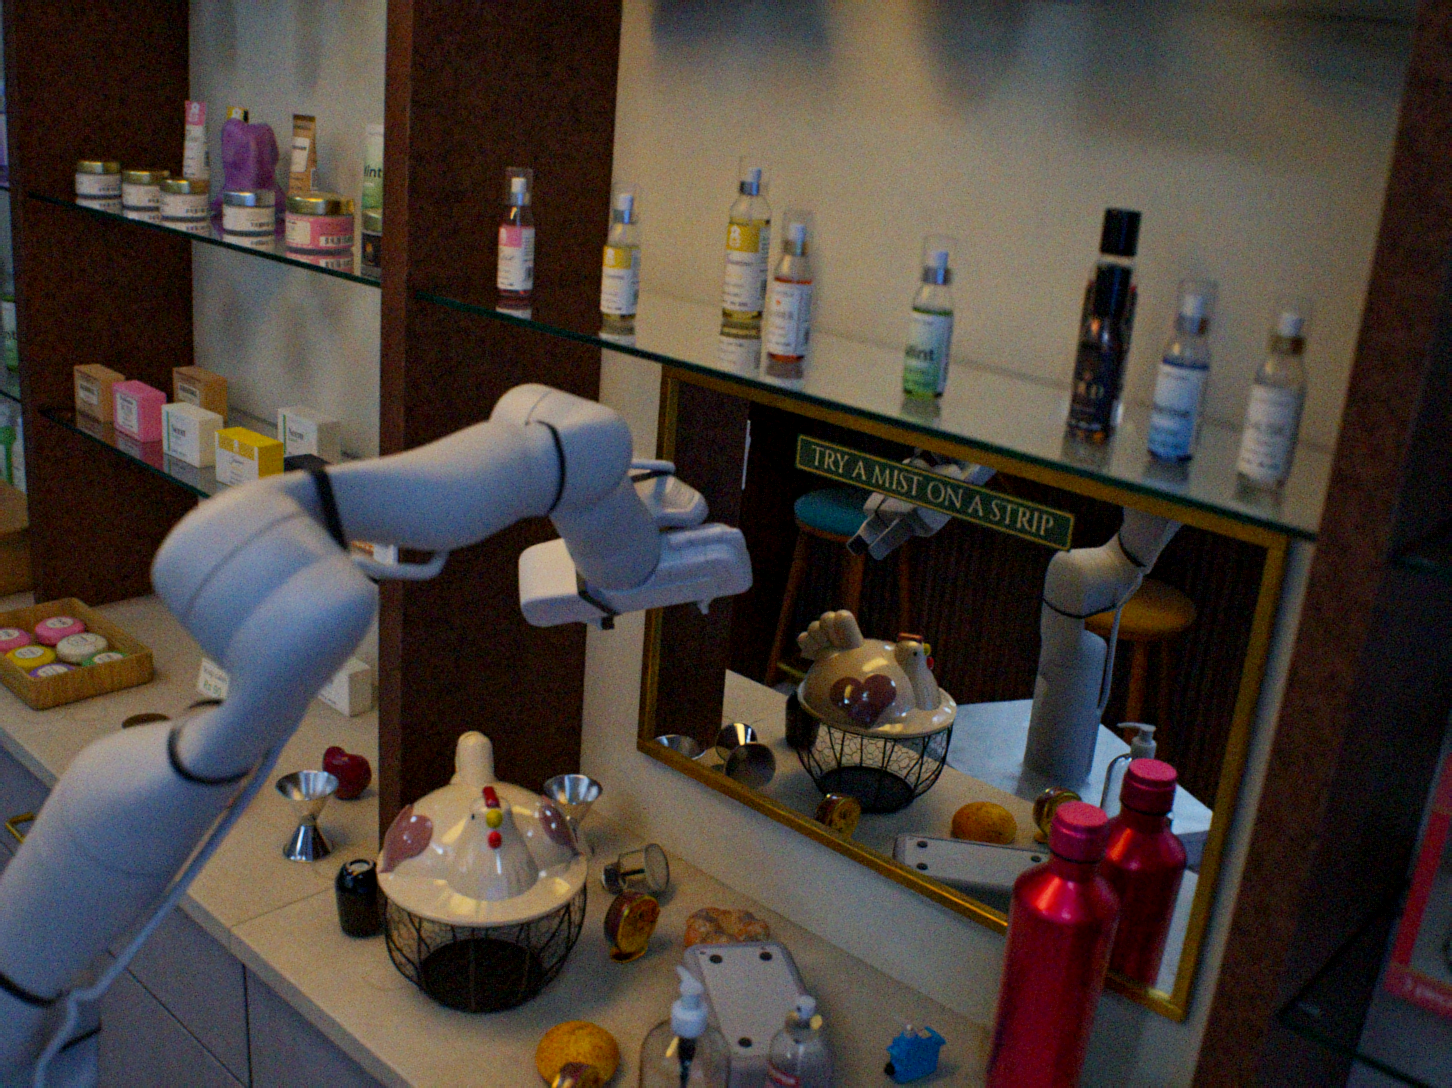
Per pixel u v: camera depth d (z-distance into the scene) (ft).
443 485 2.958
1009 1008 3.940
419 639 4.822
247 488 2.557
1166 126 3.546
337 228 5.056
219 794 2.725
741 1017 4.151
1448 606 3.023
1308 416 3.439
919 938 4.578
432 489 2.940
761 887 5.027
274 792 5.490
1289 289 3.414
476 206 4.512
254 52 6.266
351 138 5.878
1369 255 3.270
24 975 2.922
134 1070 5.620
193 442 5.883
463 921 4.080
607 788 5.501
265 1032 4.701
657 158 4.737
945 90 3.956
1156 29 3.515
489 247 4.594
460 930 4.738
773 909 5.006
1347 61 3.219
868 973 4.699
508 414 3.410
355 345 6.117
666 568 3.988
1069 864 3.802
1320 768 2.708
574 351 4.985
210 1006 4.970
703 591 4.128
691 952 4.435
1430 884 2.893
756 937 4.711
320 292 6.230
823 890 4.827
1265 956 2.853
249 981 4.708
